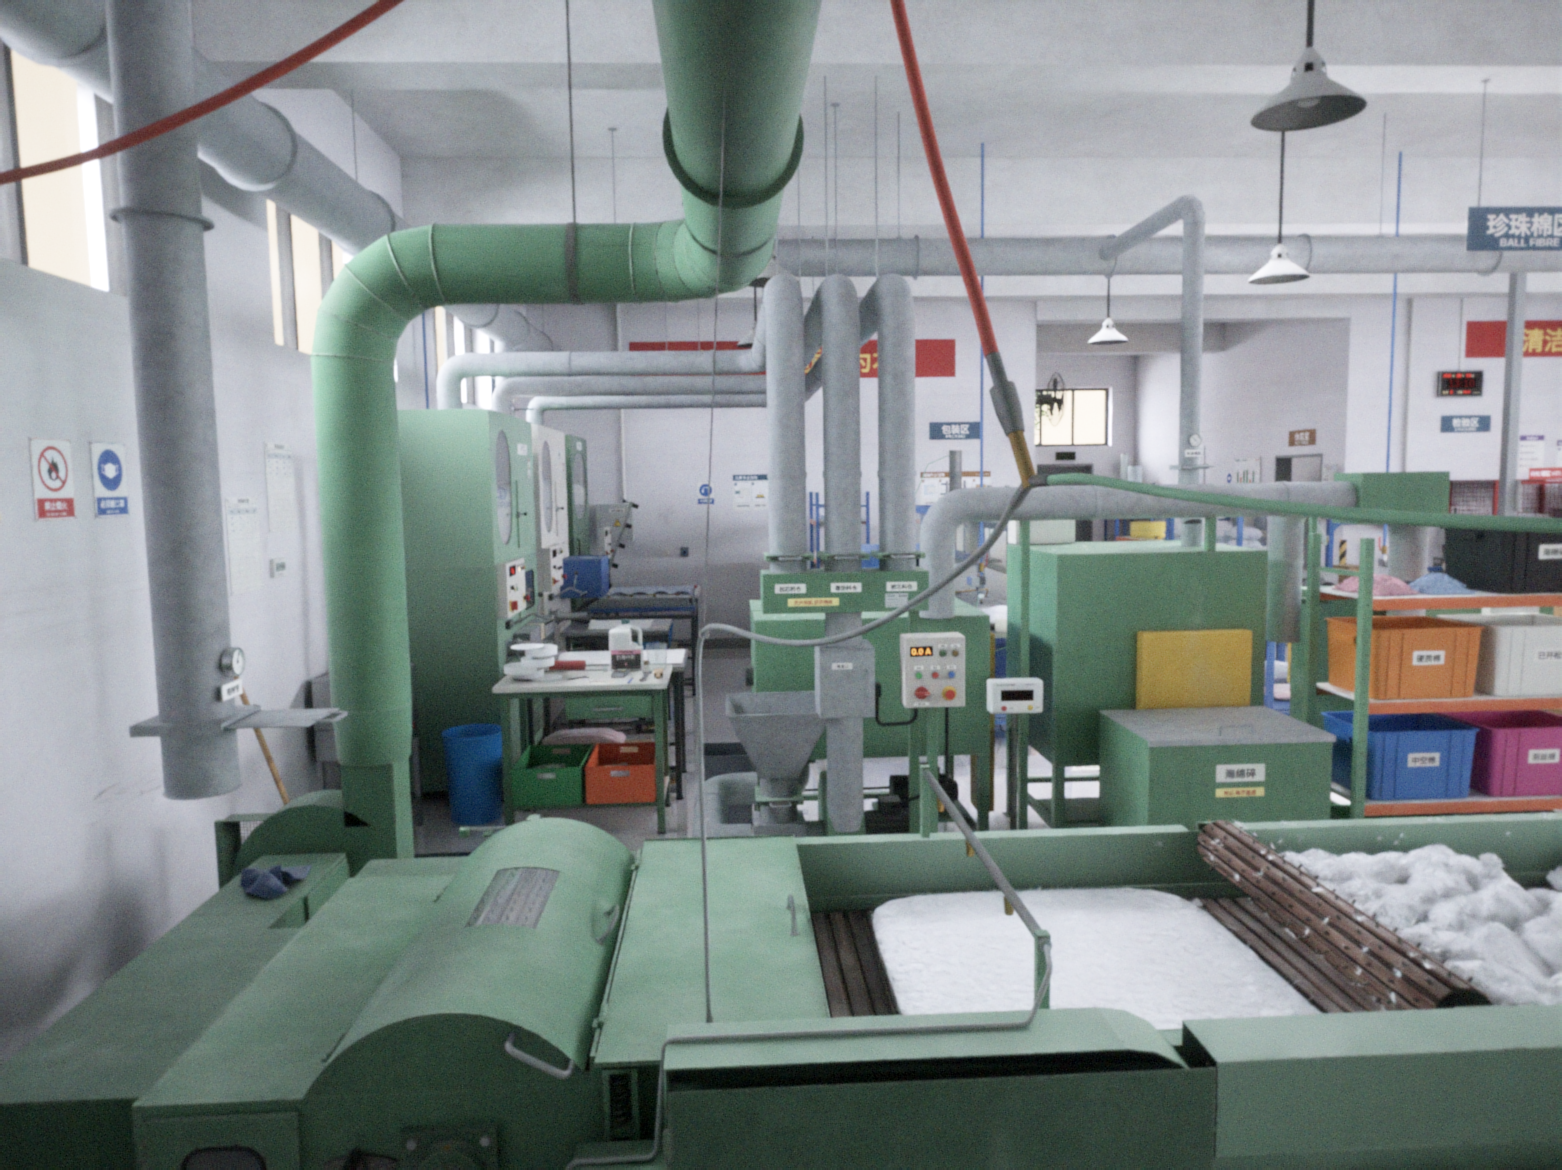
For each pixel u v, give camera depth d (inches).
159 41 81.73
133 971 98.28
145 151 81.86
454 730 228.49
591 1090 70.97
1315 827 114.24
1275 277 241.47
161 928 148.81
